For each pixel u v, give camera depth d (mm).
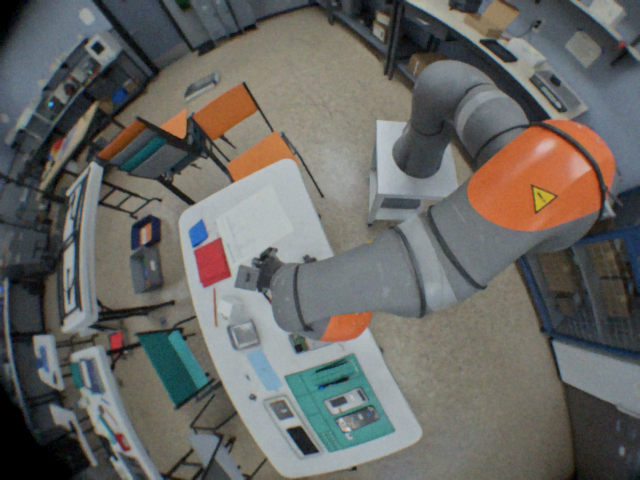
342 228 1351
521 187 131
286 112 1701
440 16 851
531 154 128
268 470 714
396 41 1373
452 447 784
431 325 1135
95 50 1014
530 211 125
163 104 1928
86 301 444
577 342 673
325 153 1541
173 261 1262
